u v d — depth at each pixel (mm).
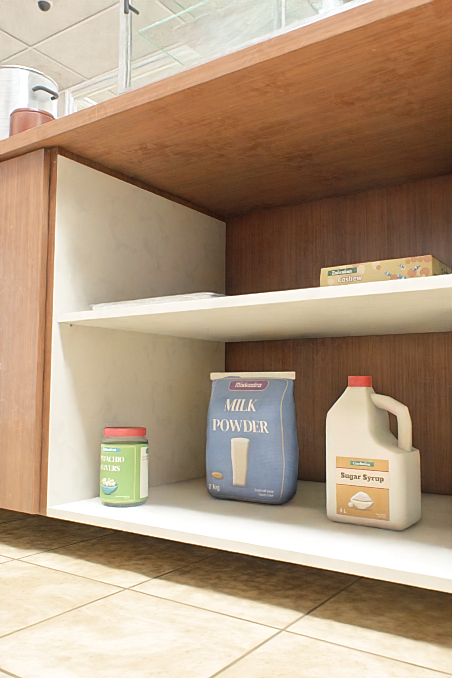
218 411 1320
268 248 1728
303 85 1031
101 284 1385
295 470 1263
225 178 1489
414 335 1470
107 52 4842
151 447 1502
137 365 1472
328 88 1041
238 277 1781
